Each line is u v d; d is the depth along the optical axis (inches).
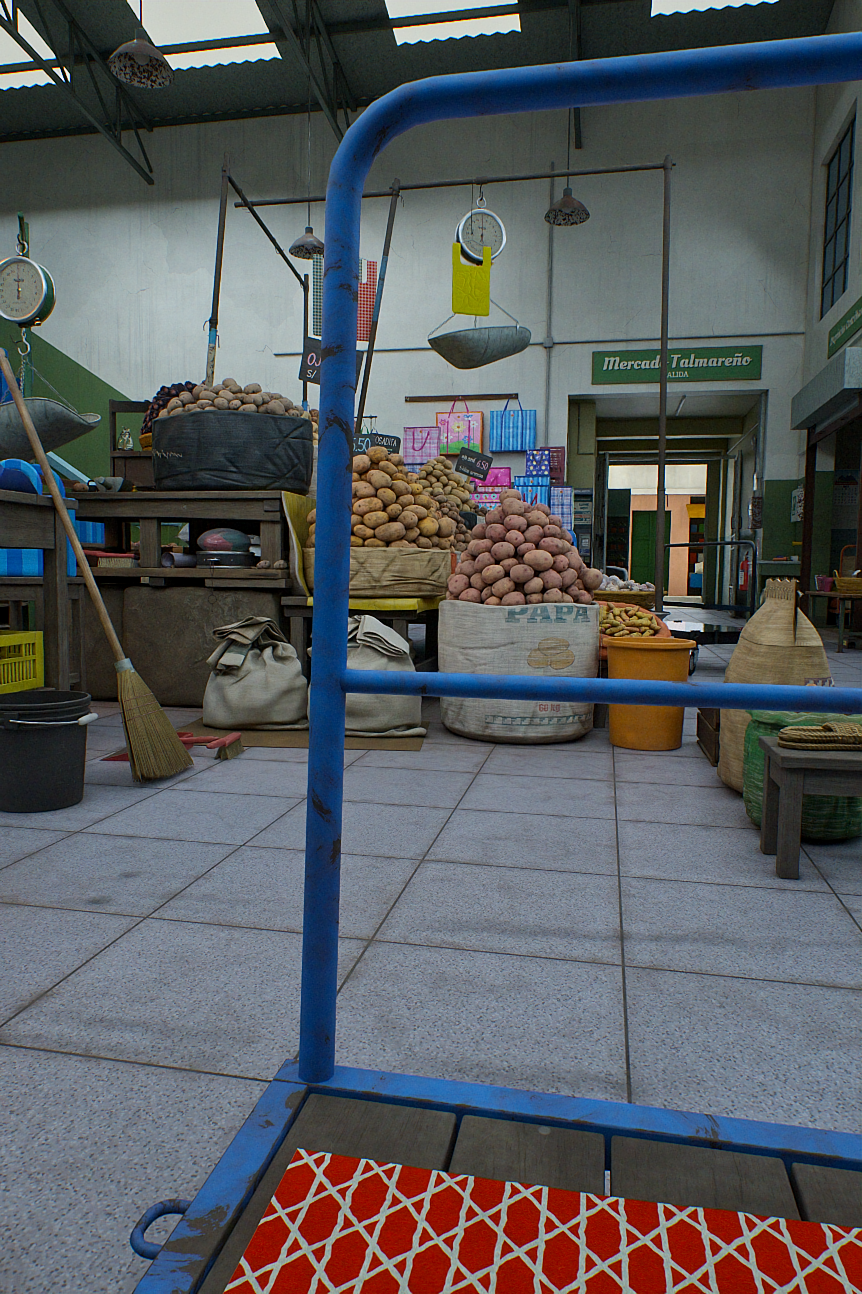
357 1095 24.69
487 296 168.16
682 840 76.32
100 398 497.46
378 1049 42.34
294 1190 20.72
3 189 499.56
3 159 498.09
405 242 455.28
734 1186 21.23
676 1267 18.56
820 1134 23.01
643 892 63.71
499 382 451.08
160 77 258.82
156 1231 30.54
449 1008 46.41
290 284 469.59
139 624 145.61
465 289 166.78
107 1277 28.53
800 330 420.05
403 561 135.20
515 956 52.81
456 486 238.37
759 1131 23.11
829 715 74.13
